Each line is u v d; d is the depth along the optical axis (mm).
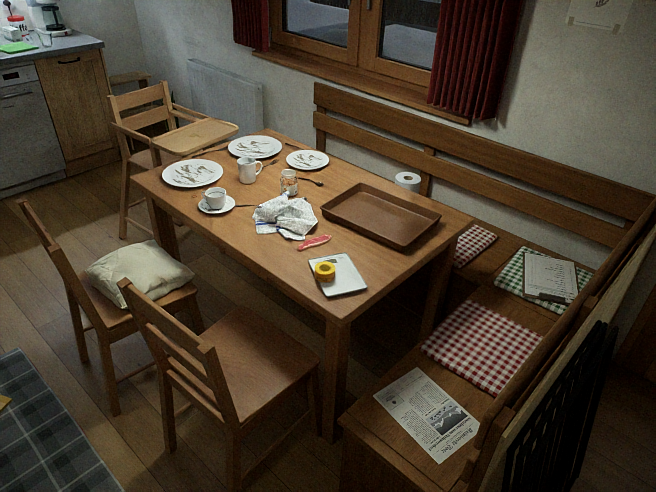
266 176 2184
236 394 1591
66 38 3364
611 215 2081
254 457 1906
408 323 2520
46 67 3176
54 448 1906
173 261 2026
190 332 1271
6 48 3093
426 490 1374
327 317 1518
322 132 3023
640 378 2274
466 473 1204
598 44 1852
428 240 1819
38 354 2286
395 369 1718
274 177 2179
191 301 2009
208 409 1567
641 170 1930
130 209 3318
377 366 2287
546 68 2015
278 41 3176
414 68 2570
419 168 2596
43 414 2025
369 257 1725
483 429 1094
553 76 2009
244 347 1753
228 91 3424
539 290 2032
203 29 3487
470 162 2445
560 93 2018
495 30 2008
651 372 2230
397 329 2483
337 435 1948
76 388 2140
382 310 2592
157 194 2031
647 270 2074
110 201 3394
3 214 3225
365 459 1533
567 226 2166
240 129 3516
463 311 1926
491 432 1094
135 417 2033
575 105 1998
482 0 1983
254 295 2658
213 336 1792
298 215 1873
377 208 1984
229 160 2300
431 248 1779
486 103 2163
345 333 1611
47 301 2574
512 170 2235
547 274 2120
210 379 1307
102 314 1866
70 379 2178
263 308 2579
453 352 1752
